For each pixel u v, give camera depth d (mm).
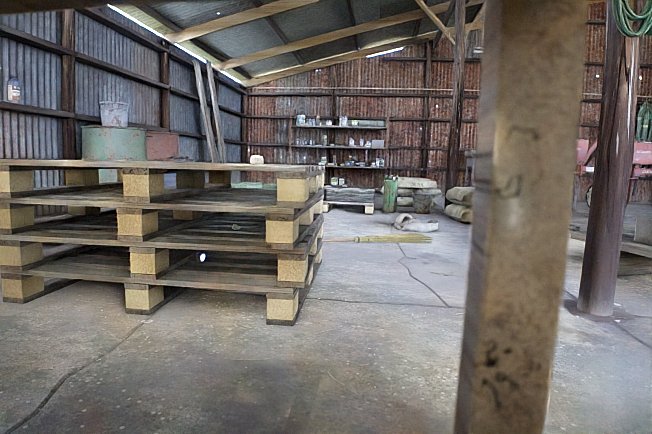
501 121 284
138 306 1506
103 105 3705
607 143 1590
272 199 1694
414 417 938
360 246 2955
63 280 1817
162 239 1508
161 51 5453
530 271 294
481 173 321
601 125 1625
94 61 4048
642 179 8223
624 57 1535
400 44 8325
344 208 5516
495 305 300
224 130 8093
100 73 4372
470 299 338
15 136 3344
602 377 1125
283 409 956
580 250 3022
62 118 3804
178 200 1568
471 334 327
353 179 8989
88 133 3560
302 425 898
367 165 8915
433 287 1988
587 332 1454
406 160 8801
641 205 7866
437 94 8396
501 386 307
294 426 893
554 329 297
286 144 8915
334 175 9018
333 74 8637
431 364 1201
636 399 1007
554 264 291
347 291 1889
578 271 2370
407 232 3650
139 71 5102
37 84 3533
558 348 1318
